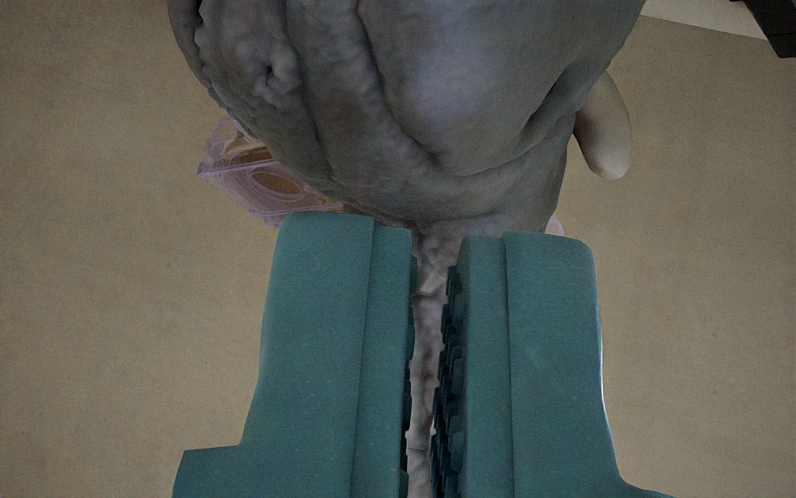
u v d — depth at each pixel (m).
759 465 0.635
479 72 0.273
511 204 0.324
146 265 0.686
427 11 0.262
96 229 0.695
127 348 0.670
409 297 0.131
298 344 0.118
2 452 0.652
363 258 0.127
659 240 0.680
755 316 0.663
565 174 0.696
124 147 0.712
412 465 0.331
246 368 0.663
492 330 0.122
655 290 0.670
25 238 0.695
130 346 0.670
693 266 0.674
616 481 0.108
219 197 0.699
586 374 0.119
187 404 0.658
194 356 0.667
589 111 0.327
